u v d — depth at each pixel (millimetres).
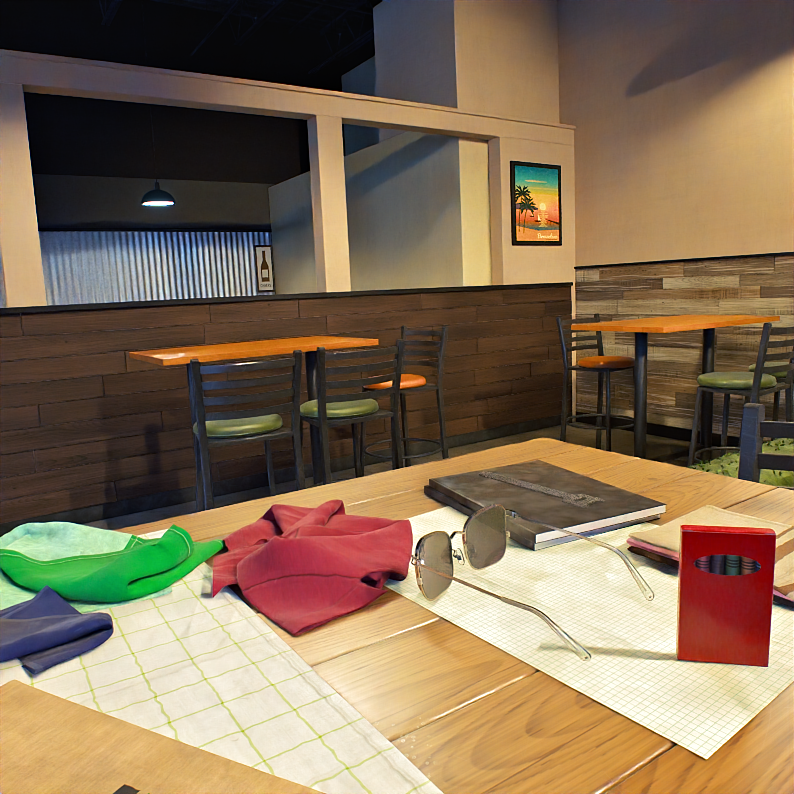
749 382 3473
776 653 444
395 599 557
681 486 823
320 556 577
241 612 543
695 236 5089
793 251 4493
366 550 611
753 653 429
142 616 542
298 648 485
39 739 386
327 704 414
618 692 412
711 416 4518
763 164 4585
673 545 585
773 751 352
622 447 5258
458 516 752
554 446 1061
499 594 555
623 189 5581
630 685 418
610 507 701
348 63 8958
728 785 330
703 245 5043
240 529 705
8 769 361
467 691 423
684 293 5219
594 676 431
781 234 4546
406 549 624
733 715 383
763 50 4476
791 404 3633
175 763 362
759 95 4542
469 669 448
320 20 8530
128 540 677
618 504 709
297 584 564
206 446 2777
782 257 4551
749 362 4844
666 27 5054
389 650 477
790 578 527
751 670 426
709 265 5010
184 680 447
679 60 5003
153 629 520
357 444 3615
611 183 5674
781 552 577
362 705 413
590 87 5723
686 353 5271
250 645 490
